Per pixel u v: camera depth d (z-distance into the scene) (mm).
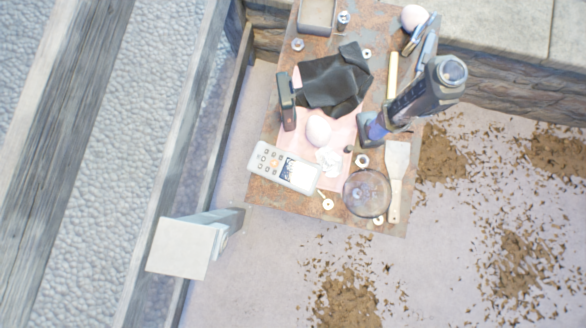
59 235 1298
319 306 1262
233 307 1258
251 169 612
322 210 631
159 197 658
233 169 1343
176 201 1326
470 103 1403
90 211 1315
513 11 930
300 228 1309
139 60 1420
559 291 1286
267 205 631
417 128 660
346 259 1293
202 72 740
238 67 1081
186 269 583
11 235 318
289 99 453
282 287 1272
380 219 624
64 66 337
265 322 1251
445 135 1368
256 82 1404
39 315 1250
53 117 337
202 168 1349
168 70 1415
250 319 1252
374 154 650
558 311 1274
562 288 1288
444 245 1307
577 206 1340
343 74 644
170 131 677
